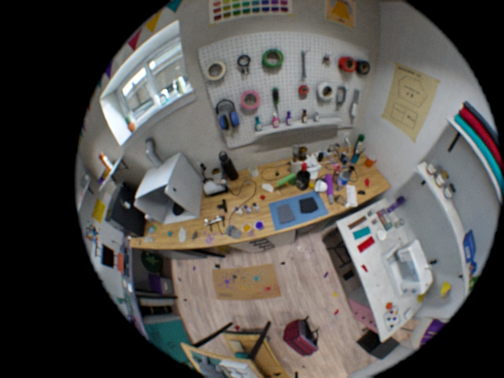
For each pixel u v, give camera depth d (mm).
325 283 1072
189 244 599
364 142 1068
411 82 341
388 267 524
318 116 747
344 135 1054
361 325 563
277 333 636
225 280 1080
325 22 269
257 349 245
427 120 365
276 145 949
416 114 432
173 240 594
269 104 658
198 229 677
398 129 636
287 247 1397
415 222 598
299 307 894
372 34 284
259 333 505
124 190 391
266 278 1143
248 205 802
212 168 907
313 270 1194
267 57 425
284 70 509
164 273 899
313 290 1030
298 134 926
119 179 415
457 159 210
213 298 881
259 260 1291
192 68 327
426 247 442
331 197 767
